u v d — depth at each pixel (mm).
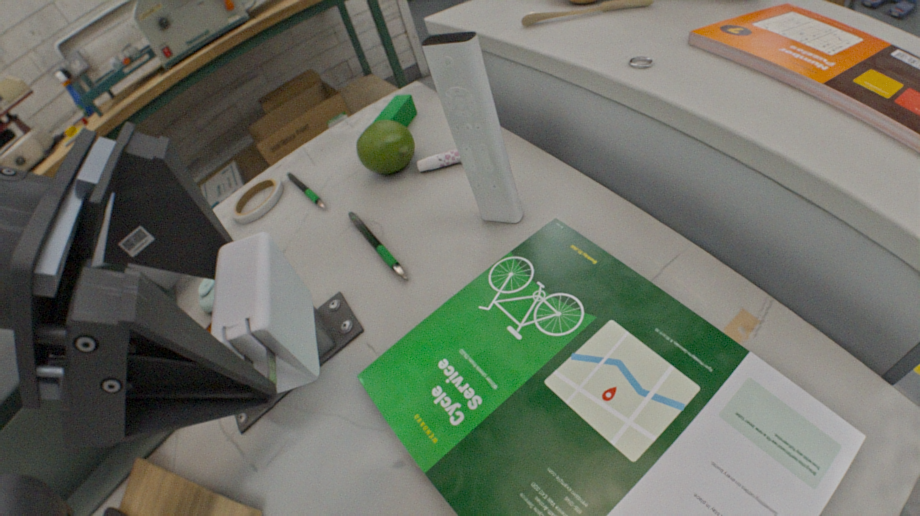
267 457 258
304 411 280
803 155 265
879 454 245
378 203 410
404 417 262
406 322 322
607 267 325
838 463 232
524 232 370
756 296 321
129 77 1083
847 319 317
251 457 258
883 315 284
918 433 250
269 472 252
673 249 351
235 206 422
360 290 344
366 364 302
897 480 234
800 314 359
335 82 1939
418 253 364
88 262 95
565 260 331
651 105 325
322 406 282
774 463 236
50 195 70
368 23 1854
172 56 902
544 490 235
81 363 71
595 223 372
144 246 141
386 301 335
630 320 297
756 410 256
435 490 248
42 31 694
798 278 334
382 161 401
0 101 640
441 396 270
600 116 388
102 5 829
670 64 347
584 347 287
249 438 266
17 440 148
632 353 283
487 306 310
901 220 229
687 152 337
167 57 888
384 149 393
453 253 361
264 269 171
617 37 390
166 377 116
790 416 252
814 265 311
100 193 89
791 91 318
